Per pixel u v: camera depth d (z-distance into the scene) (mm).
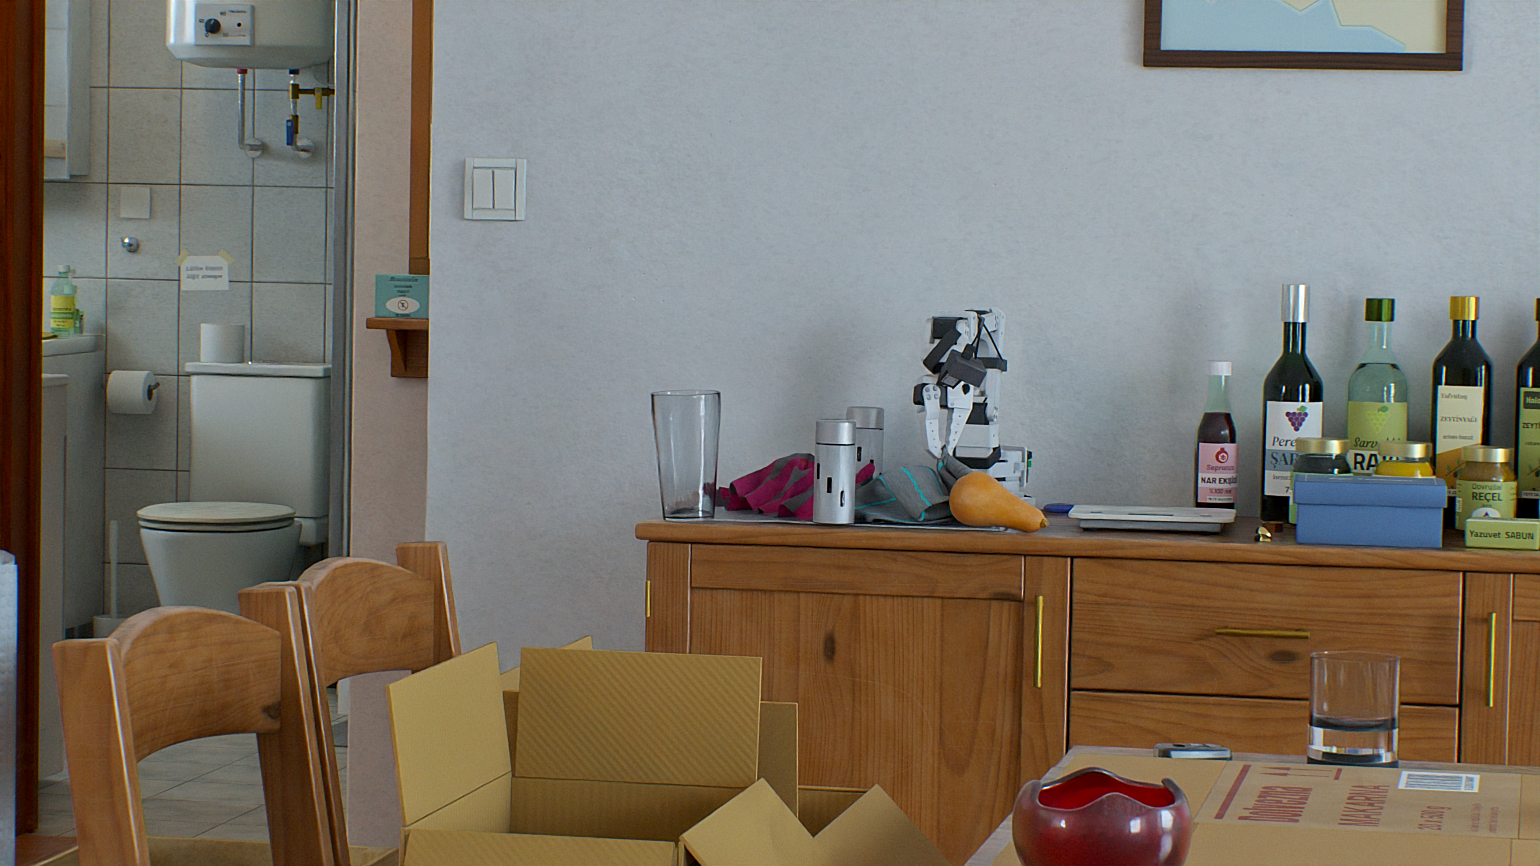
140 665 2960
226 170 10278
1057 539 4676
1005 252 5113
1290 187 5038
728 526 4754
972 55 5108
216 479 10135
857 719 4752
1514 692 4599
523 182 5222
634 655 3127
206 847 3722
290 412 10088
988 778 4725
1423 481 4681
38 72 7475
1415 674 4613
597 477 5234
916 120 5127
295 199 10246
